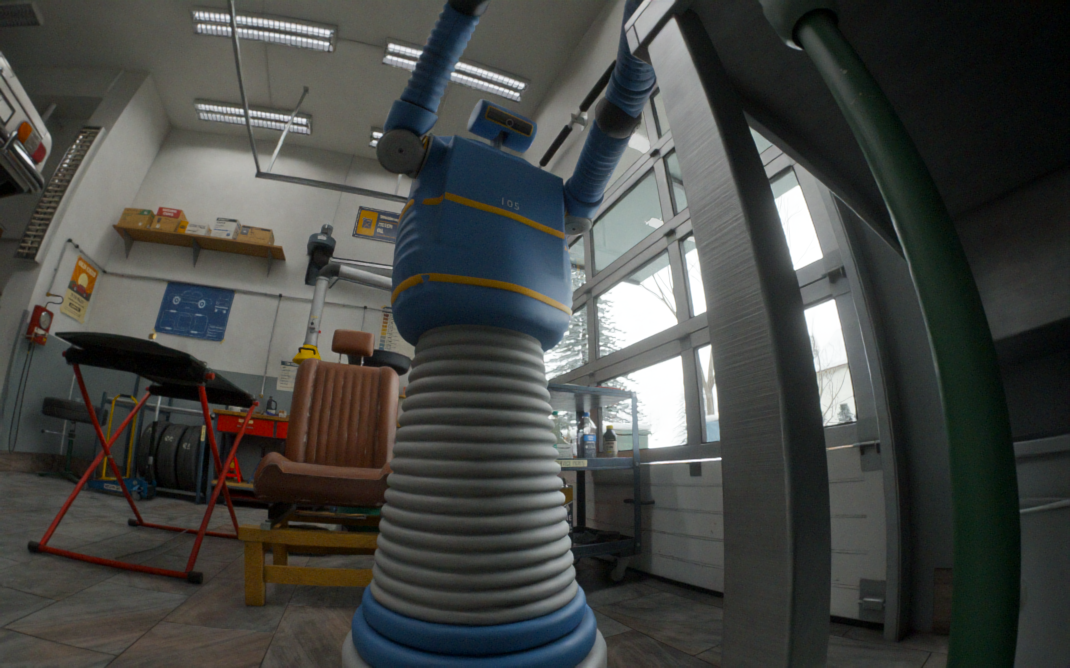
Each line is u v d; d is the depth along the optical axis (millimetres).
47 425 2086
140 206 3131
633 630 1031
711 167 184
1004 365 534
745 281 161
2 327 1620
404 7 2716
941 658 498
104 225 2675
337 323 3996
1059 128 218
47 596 513
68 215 2099
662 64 226
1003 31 162
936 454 735
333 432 1682
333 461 1625
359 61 3217
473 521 663
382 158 892
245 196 3781
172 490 2465
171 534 1491
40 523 948
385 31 2932
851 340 968
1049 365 502
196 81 2933
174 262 3256
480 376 787
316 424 1661
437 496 686
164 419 2913
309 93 3491
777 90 303
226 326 3420
